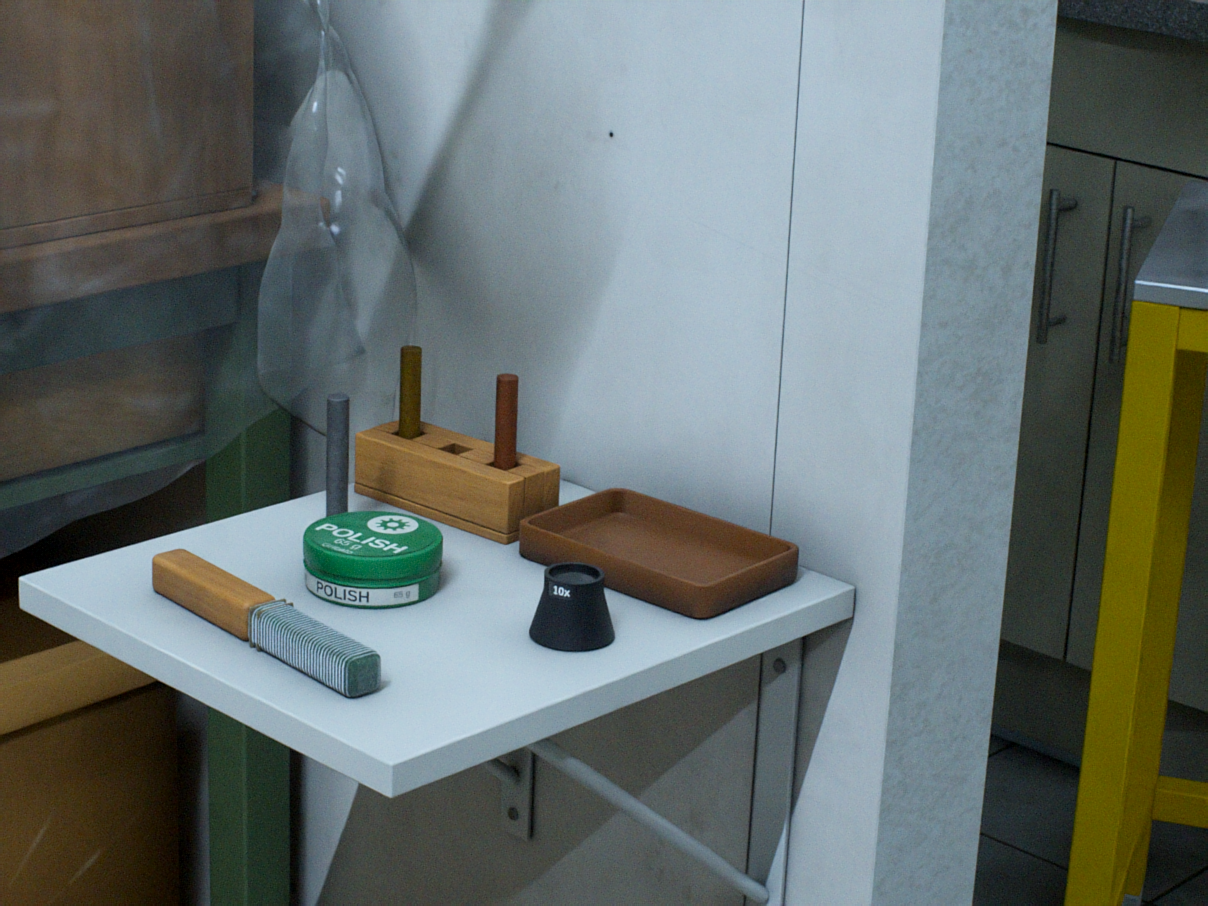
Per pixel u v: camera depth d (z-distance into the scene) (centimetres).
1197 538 277.7
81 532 191.4
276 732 122.7
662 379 147.0
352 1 159.1
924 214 131.9
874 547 138.4
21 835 169.0
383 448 147.9
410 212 159.1
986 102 133.0
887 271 134.2
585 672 127.4
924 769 144.0
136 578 136.6
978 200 134.5
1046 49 135.7
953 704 144.5
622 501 146.8
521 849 163.4
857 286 135.8
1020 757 304.8
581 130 147.6
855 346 136.7
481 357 157.1
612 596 136.9
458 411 159.5
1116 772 213.6
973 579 142.9
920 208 132.0
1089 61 275.6
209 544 141.7
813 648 142.9
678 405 146.5
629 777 155.2
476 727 121.0
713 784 150.4
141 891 178.2
